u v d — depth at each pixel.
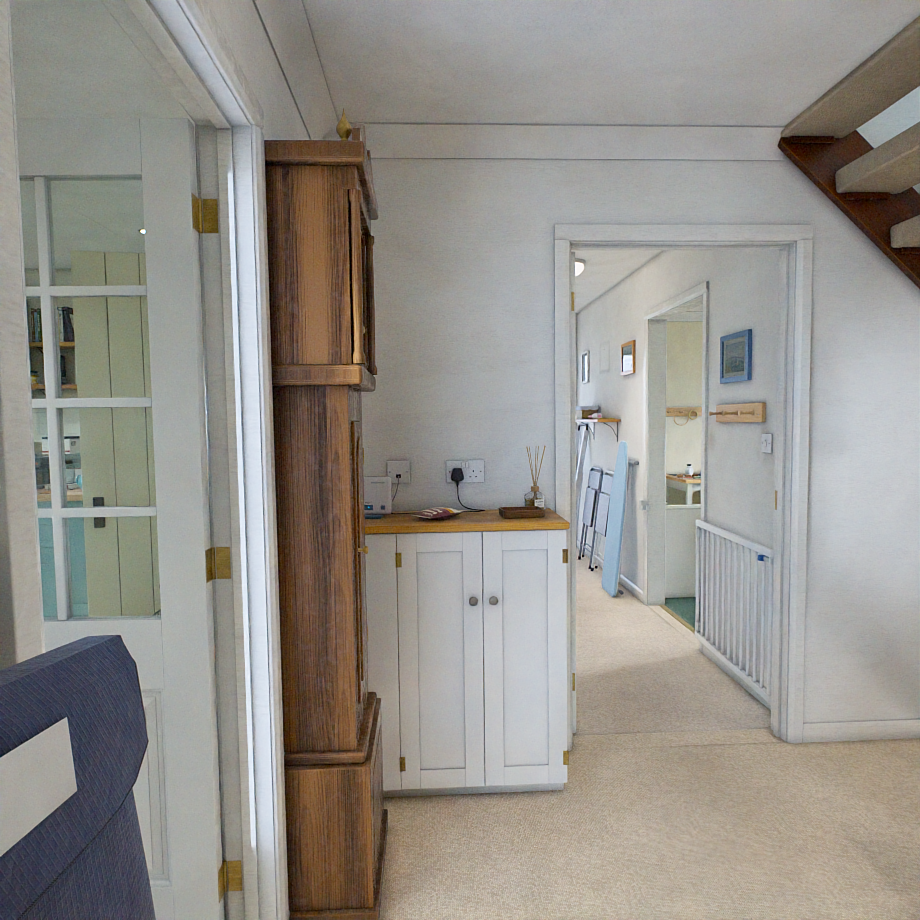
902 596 2.685
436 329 2.523
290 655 1.706
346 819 1.705
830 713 2.702
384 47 1.900
